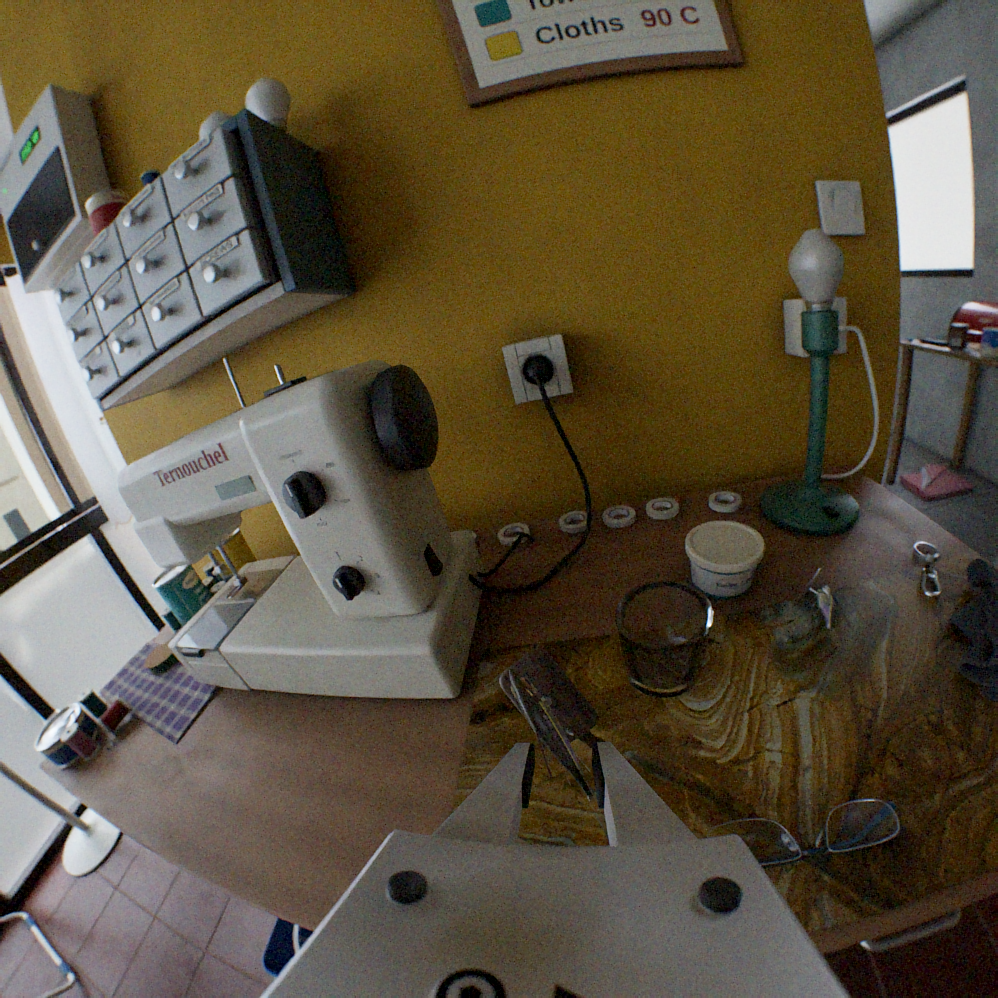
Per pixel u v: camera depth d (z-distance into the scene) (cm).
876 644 22.7
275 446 25.6
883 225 33.2
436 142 38.2
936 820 11.0
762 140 32.1
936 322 128.1
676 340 47.7
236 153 27.9
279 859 20.2
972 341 94.8
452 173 40.3
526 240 43.9
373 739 29.8
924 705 16.8
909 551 28.9
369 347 53.2
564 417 55.3
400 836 5.4
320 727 31.9
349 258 46.9
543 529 55.1
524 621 39.3
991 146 60.0
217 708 36.0
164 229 30.3
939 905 7.7
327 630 33.6
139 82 30.6
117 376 40.0
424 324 50.9
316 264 39.1
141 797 25.0
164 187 28.0
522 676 14.9
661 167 36.7
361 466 26.3
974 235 86.8
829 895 11.0
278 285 35.1
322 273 40.3
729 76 28.4
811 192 33.9
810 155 31.4
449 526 66.7
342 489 26.7
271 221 31.6
